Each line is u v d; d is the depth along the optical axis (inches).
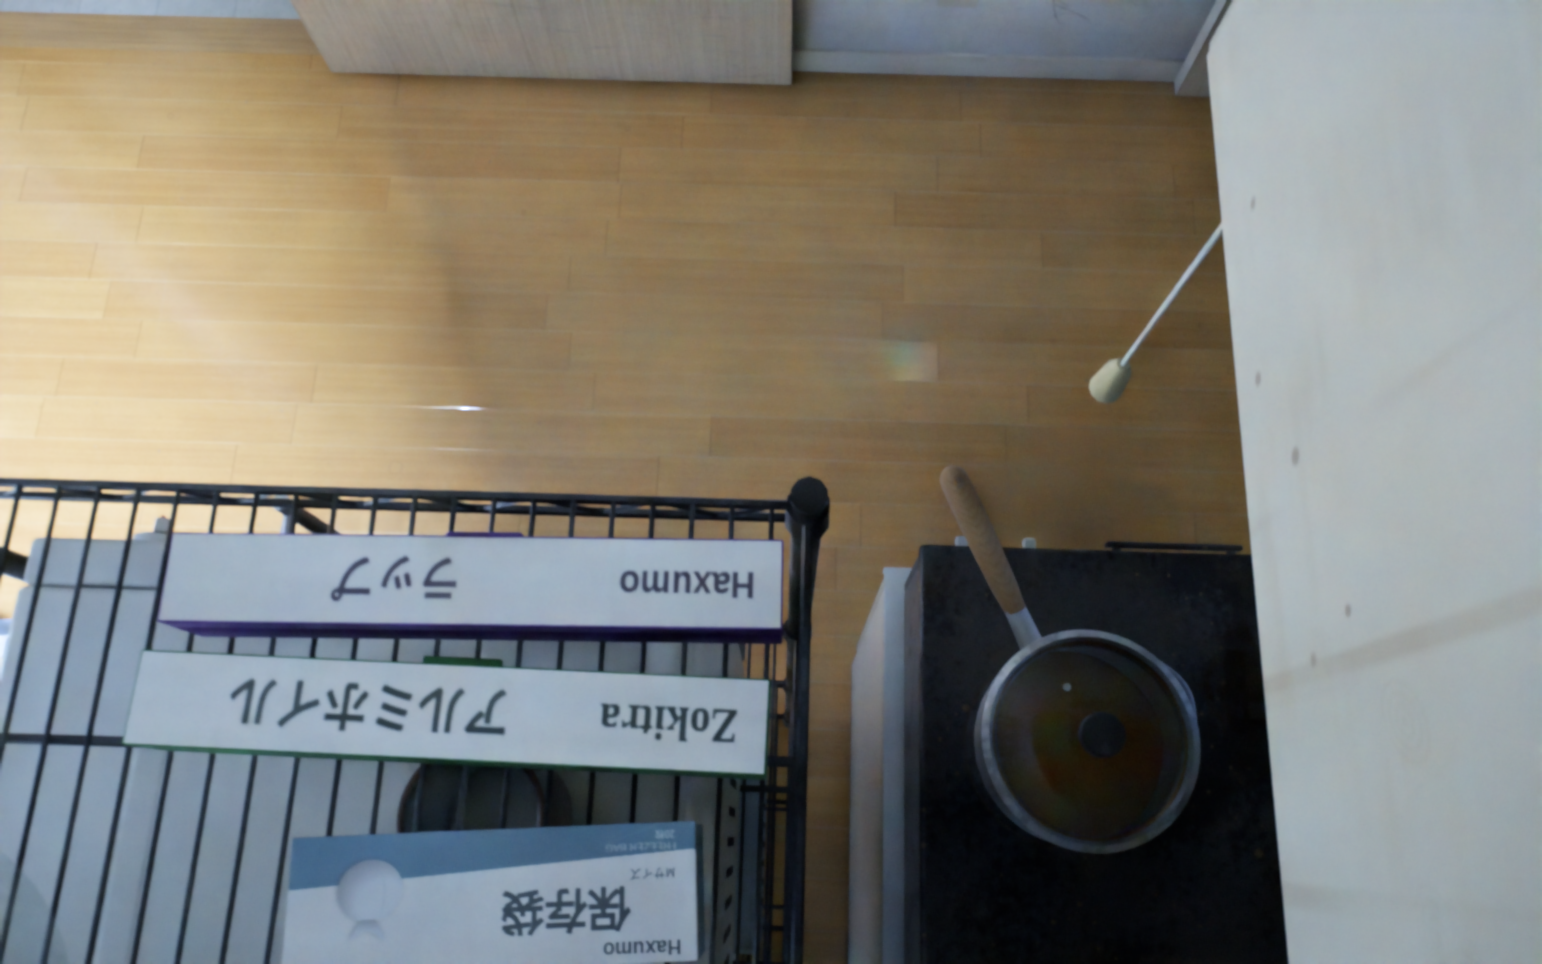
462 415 80.41
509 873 21.52
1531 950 7.32
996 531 78.17
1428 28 8.84
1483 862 7.84
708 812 27.77
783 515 26.57
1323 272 10.48
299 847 21.64
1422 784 8.62
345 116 87.35
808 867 71.85
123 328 82.21
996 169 86.28
